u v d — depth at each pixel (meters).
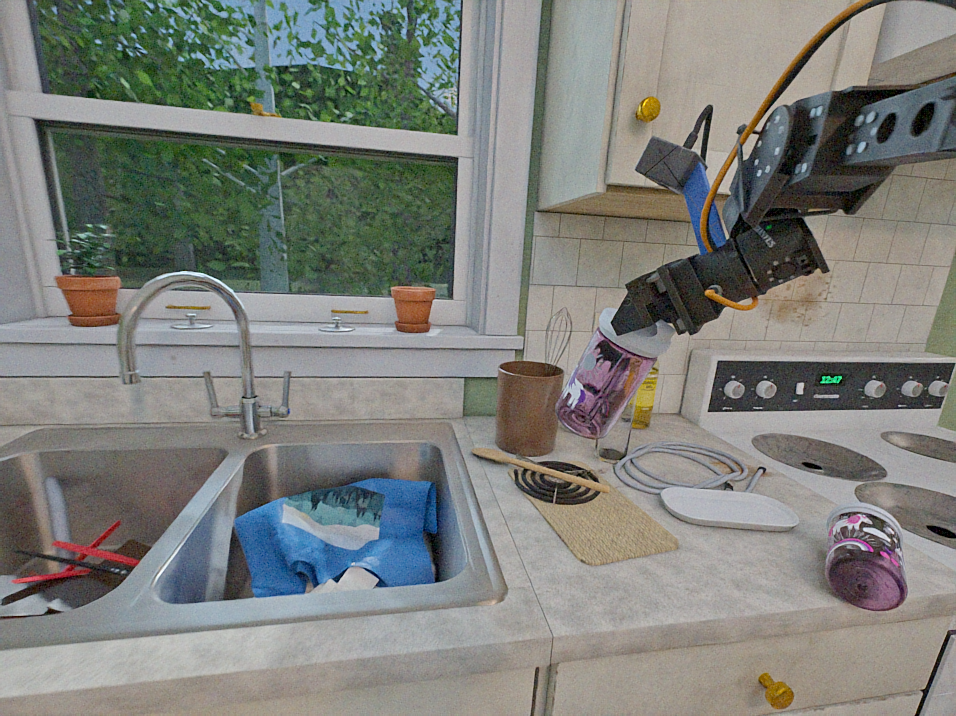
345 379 0.980
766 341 1.161
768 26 0.649
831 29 0.275
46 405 0.889
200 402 0.939
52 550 0.818
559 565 0.558
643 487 0.750
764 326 1.149
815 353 1.139
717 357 1.049
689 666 0.517
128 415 0.921
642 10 0.607
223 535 0.689
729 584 0.540
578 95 0.745
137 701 0.388
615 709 0.514
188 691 0.394
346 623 0.455
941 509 0.821
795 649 0.541
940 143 0.209
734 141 0.684
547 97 0.896
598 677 0.496
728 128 0.677
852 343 1.211
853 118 0.276
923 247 1.171
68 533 0.734
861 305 1.184
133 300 0.651
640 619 0.479
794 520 0.668
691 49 0.638
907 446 1.137
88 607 0.456
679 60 0.639
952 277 1.218
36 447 0.795
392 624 0.457
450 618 0.468
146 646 0.418
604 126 0.656
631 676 0.504
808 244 0.355
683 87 0.650
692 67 0.645
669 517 0.679
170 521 0.852
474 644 0.438
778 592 0.531
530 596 0.504
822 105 0.285
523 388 0.826
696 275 0.407
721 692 0.538
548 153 0.889
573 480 0.699
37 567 0.782
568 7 0.789
